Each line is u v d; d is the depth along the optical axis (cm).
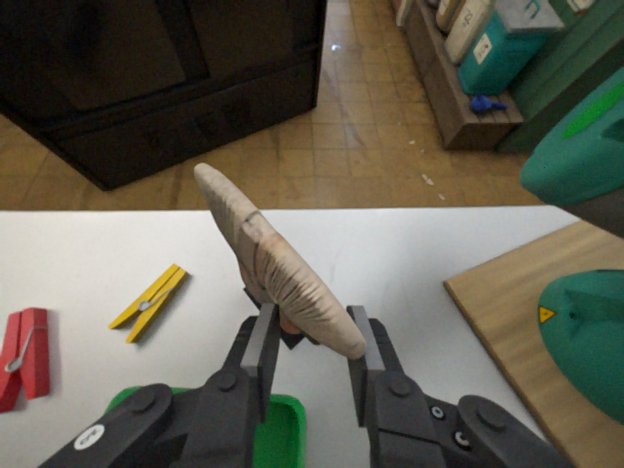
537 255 26.6
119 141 110.1
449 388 22.0
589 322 21.3
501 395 22.0
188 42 95.9
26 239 26.2
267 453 19.6
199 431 5.5
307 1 107.1
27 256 25.5
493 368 22.8
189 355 22.2
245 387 6.5
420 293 25.5
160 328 23.1
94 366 21.7
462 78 138.4
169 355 22.2
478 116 130.6
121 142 110.9
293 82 133.6
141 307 22.6
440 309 24.9
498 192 137.1
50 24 75.8
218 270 25.6
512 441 5.4
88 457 5.2
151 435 5.7
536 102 126.2
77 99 91.6
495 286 25.0
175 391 16.9
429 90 164.1
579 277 23.1
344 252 27.0
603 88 14.8
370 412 6.9
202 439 5.4
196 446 5.2
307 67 130.9
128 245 26.4
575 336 21.1
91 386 21.1
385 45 191.5
